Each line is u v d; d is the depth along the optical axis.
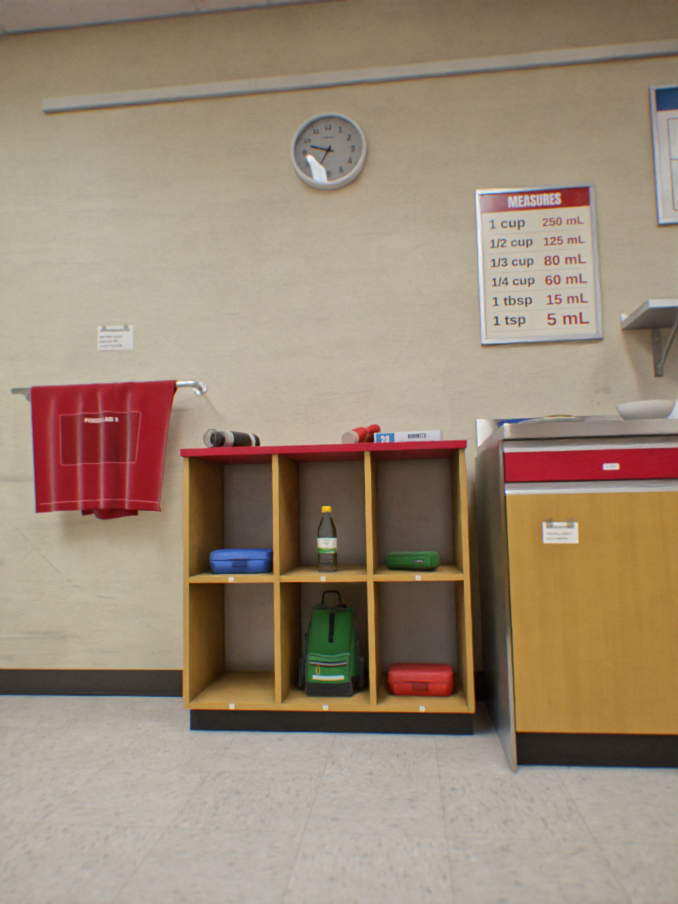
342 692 2.022
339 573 2.032
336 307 2.466
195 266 2.543
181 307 2.535
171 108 2.611
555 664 1.666
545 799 1.503
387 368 2.425
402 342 2.427
